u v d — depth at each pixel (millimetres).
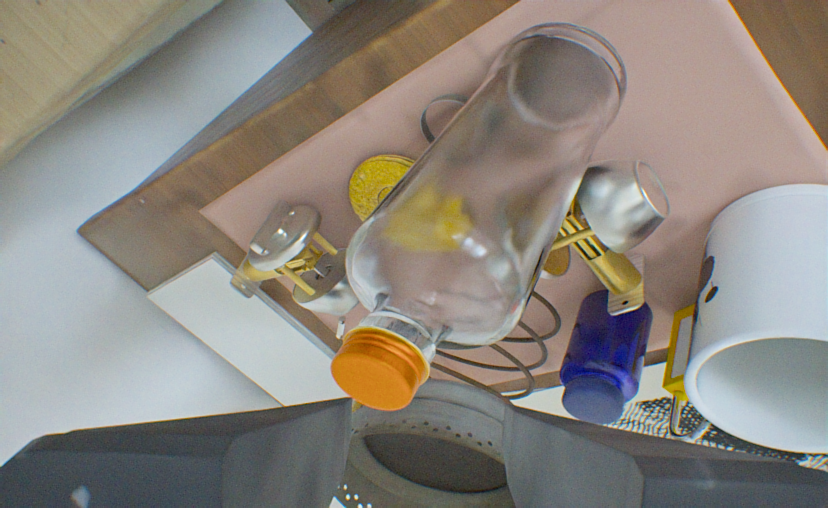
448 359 691
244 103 828
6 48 240
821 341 459
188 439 97
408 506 575
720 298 397
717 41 392
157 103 917
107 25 217
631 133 449
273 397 876
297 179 587
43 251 766
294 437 123
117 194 843
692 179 458
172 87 940
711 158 443
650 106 432
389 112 506
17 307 732
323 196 591
